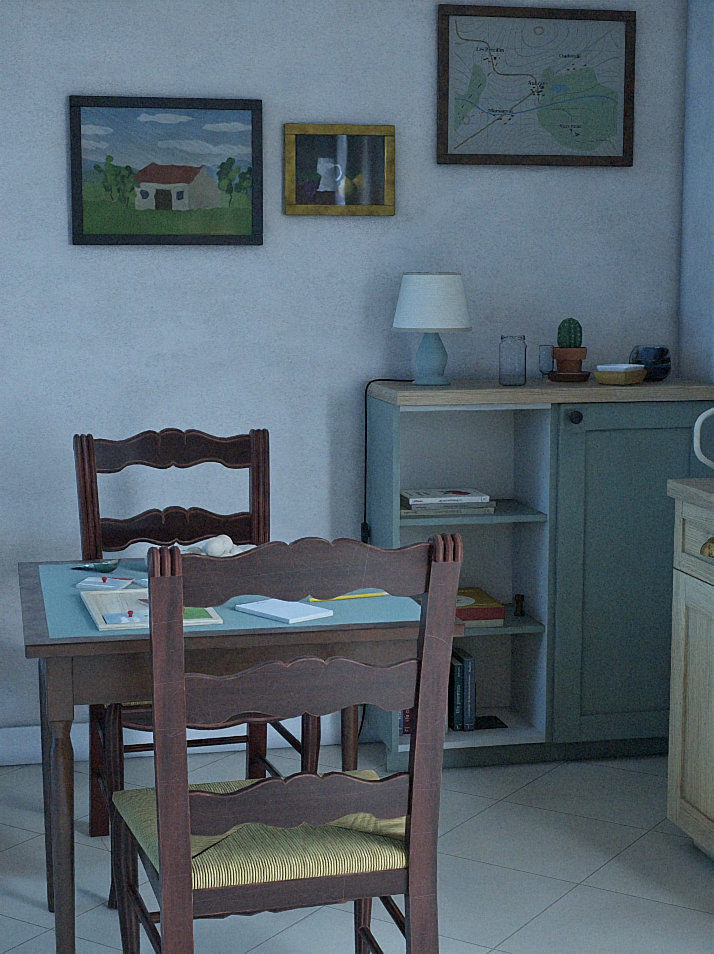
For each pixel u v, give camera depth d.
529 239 4.511
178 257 4.308
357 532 4.511
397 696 2.410
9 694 4.359
